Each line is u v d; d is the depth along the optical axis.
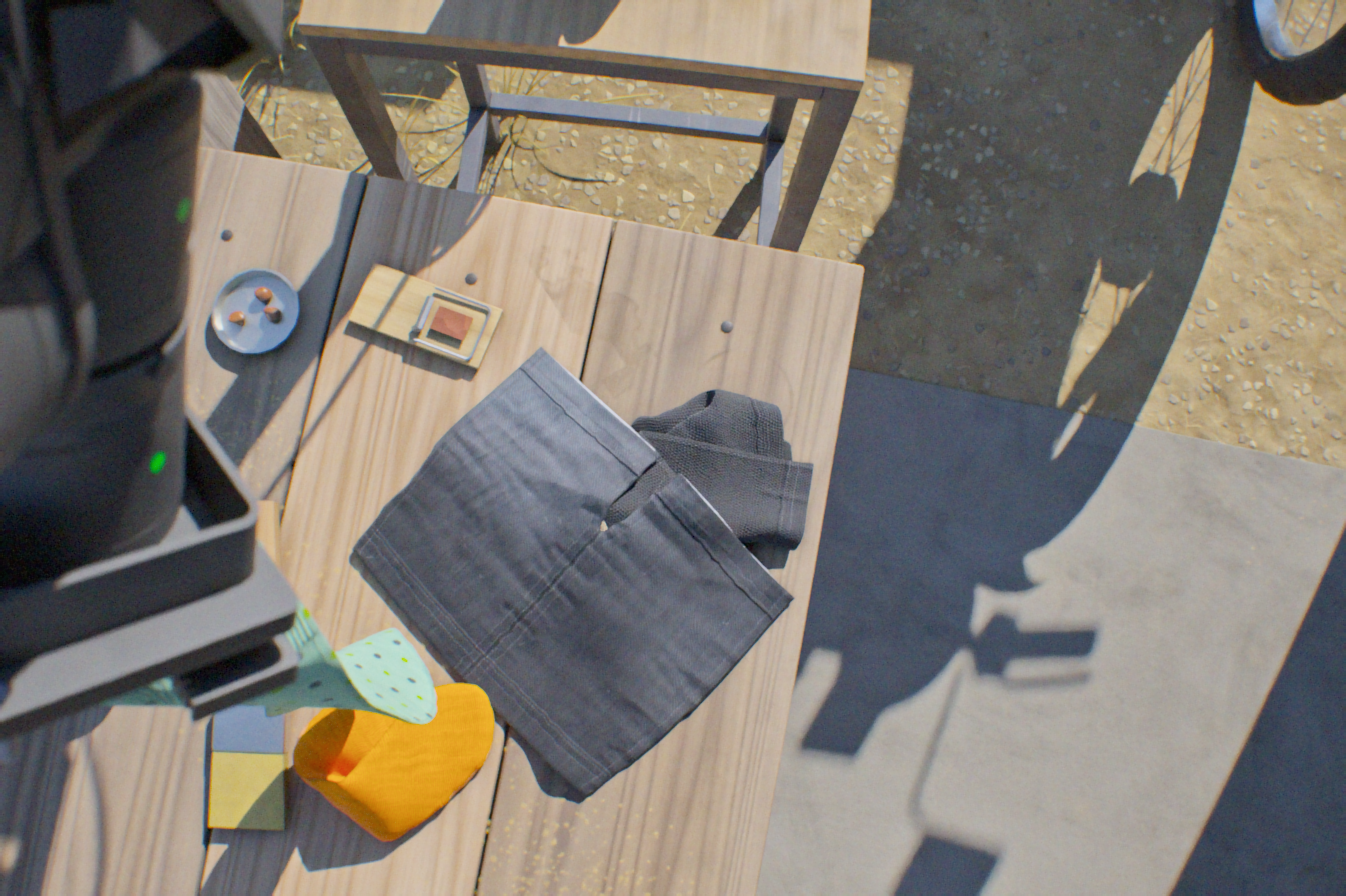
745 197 1.649
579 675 0.751
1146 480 1.595
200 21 0.158
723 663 0.760
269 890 0.730
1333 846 1.515
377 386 0.790
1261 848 1.512
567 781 0.749
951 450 1.593
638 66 0.853
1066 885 1.496
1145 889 1.498
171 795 0.738
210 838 0.742
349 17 0.833
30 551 0.212
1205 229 1.668
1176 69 1.713
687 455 0.769
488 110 1.522
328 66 0.892
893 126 1.677
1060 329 1.632
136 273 0.187
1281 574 1.579
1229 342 1.639
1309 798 1.526
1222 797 1.522
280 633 0.238
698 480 0.770
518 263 0.808
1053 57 1.707
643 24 0.839
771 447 0.785
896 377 1.608
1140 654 1.553
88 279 0.180
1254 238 1.669
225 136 0.940
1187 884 1.501
